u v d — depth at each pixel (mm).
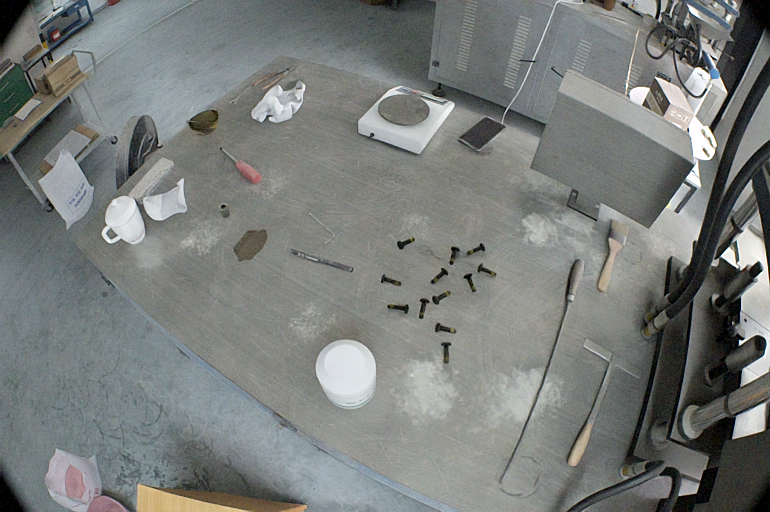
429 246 871
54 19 3863
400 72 3152
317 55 3303
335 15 3848
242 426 1645
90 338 1798
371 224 897
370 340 753
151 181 927
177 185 952
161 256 834
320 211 913
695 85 1563
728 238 633
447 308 794
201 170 981
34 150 2724
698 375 577
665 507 438
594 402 687
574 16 1881
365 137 1054
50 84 1798
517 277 837
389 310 788
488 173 998
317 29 3632
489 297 809
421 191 955
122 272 806
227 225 885
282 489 1502
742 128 407
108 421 1564
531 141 1081
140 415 1611
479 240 884
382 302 797
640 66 1874
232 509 865
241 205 917
